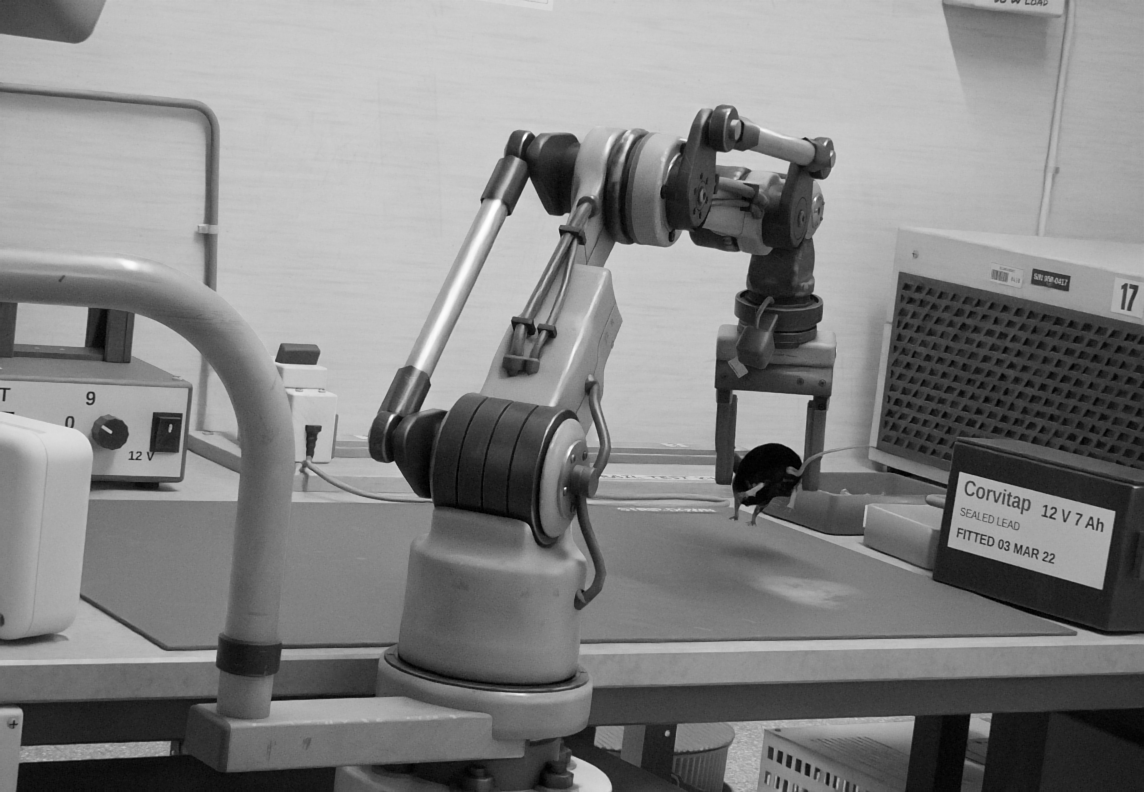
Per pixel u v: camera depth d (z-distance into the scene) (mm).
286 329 2217
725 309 2422
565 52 2303
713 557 1944
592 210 1575
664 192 1584
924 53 2484
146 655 1497
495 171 1580
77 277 1329
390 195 2244
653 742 3463
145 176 2138
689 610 1759
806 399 2480
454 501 1482
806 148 1731
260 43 2168
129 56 2117
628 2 2325
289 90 2186
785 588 1861
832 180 2457
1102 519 1849
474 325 2301
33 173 2094
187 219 2161
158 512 1875
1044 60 2552
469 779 1468
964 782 3284
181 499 1947
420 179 2255
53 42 2085
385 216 2245
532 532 1477
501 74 2277
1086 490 1860
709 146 1604
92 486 1957
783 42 2408
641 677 1651
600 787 1513
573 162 1610
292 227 2206
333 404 2079
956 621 1821
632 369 2385
